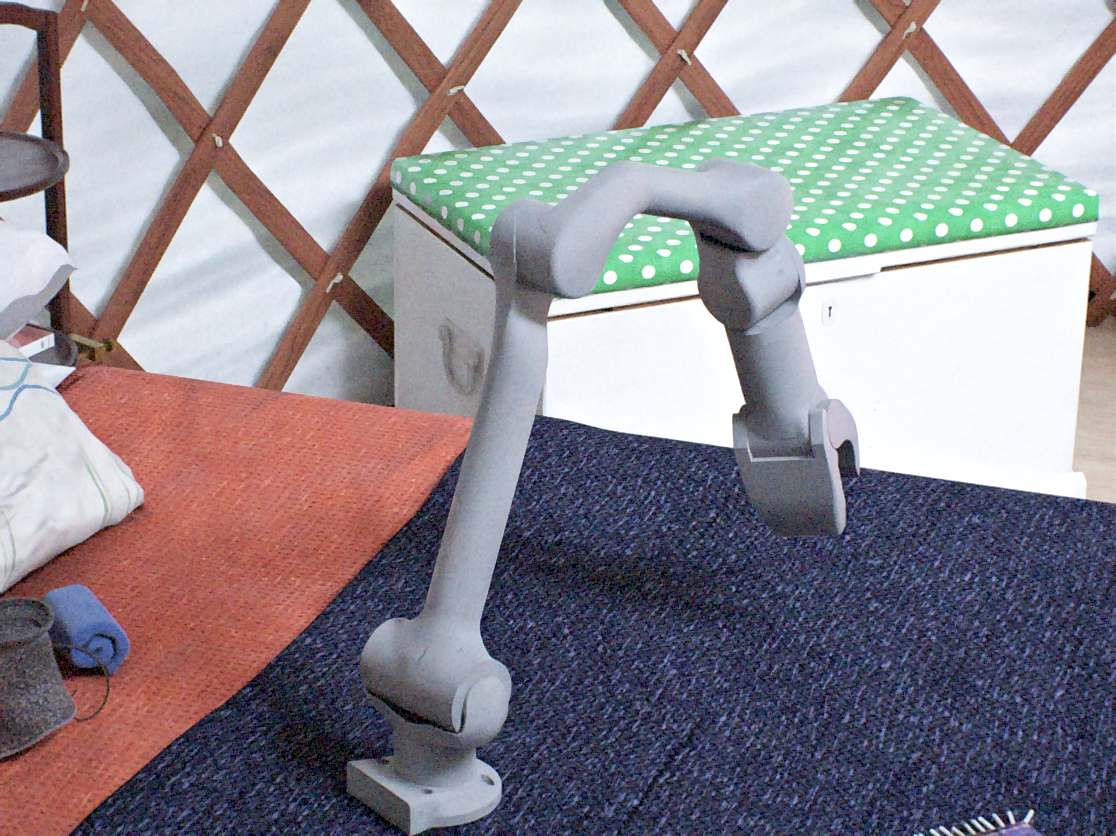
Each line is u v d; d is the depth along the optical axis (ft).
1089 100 16.901
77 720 8.475
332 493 10.000
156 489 10.016
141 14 13.842
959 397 14.245
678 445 10.311
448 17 15.008
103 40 13.740
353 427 10.453
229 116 14.168
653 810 8.043
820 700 8.627
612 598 9.208
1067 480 14.661
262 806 8.027
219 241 14.557
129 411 10.571
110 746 8.360
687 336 13.486
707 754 8.327
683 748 8.356
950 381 14.189
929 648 8.936
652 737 8.411
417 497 9.965
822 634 9.009
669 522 9.722
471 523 7.848
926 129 14.996
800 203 13.925
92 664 8.688
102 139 13.928
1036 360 14.359
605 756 8.307
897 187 14.143
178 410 10.569
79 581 9.309
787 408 8.545
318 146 14.800
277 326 14.959
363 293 15.083
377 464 10.181
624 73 15.707
